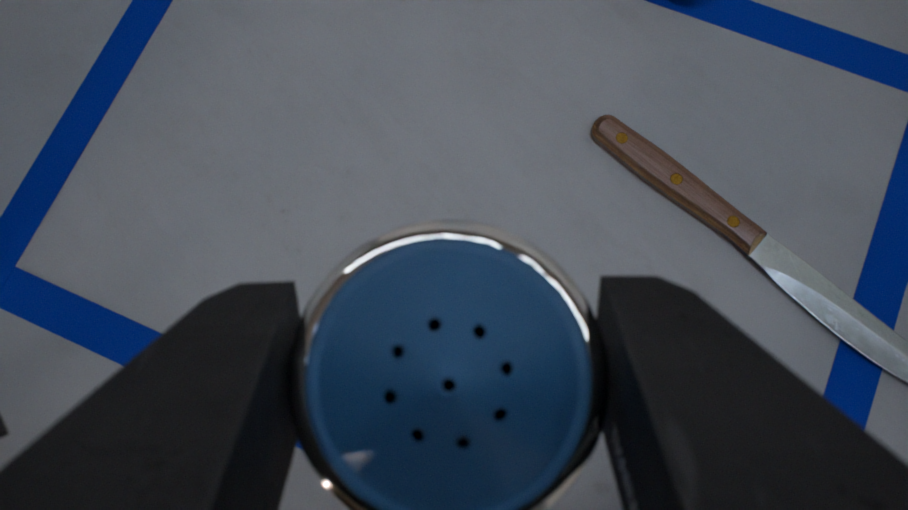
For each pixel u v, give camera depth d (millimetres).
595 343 117
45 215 375
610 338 117
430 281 111
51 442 92
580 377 114
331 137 380
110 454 89
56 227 373
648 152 363
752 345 106
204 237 368
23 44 402
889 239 354
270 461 107
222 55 396
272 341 109
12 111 392
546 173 370
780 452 87
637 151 363
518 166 372
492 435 103
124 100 391
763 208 361
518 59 388
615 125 367
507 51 389
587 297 353
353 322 112
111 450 90
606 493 329
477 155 374
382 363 104
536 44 390
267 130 383
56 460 89
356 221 368
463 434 100
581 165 371
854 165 365
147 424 94
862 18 386
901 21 385
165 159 381
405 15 398
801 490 82
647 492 95
